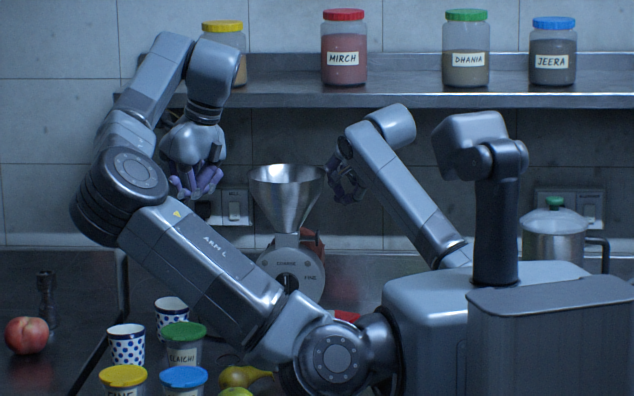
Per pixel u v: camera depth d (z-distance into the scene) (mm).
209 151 2132
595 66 2903
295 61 2965
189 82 2094
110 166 1710
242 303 1693
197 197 2179
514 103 2664
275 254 2672
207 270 1699
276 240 2674
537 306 1556
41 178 3108
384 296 1759
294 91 2718
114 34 3004
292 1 2945
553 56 2702
